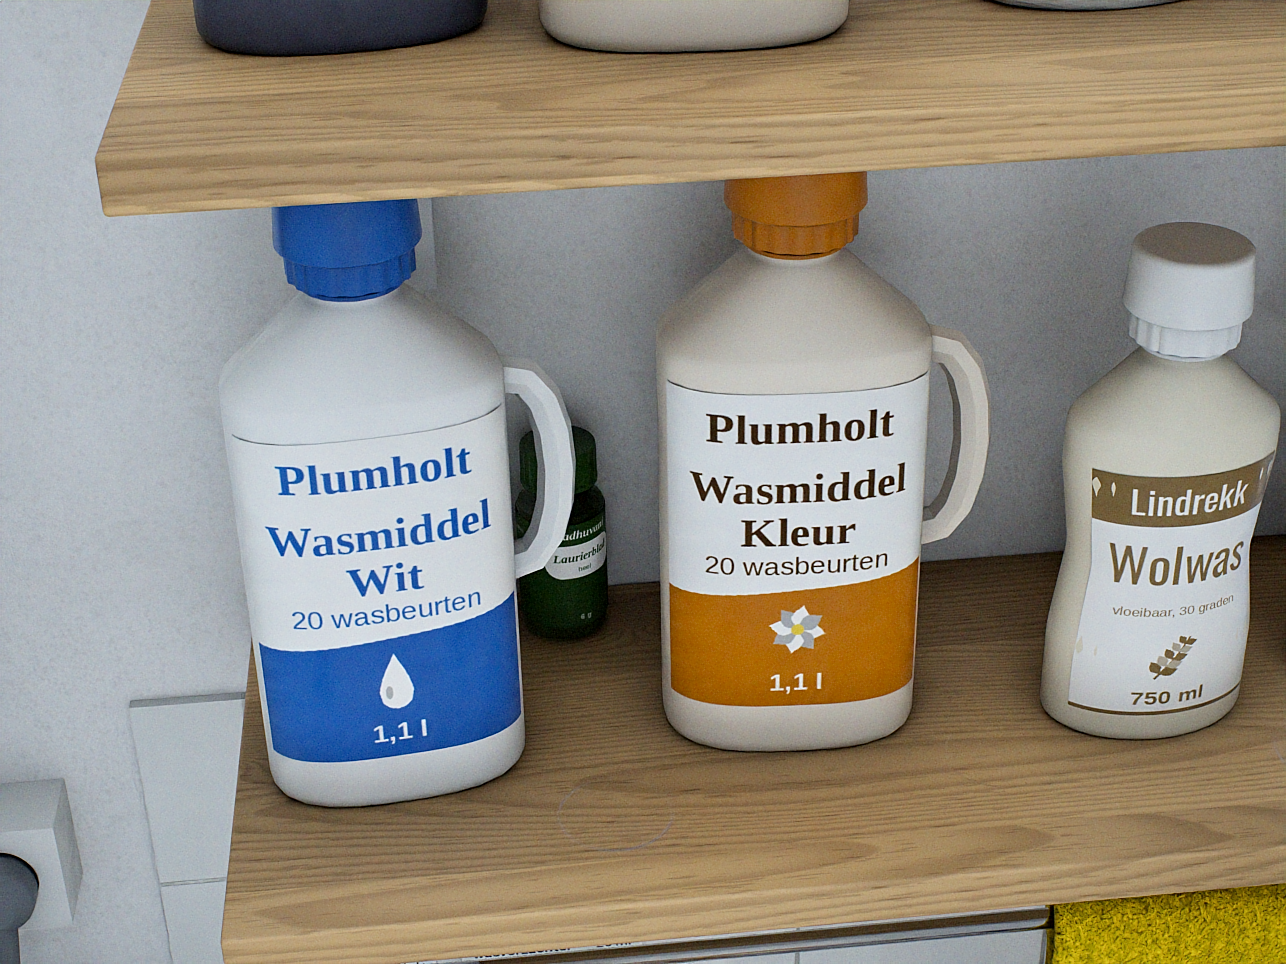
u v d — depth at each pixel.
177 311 0.960
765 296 0.833
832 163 0.691
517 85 0.716
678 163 0.685
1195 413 0.854
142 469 0.999
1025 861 0.861
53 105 0.906
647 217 0.963
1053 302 1.008
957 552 1.075
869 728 0.928
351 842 0.882
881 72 0.719
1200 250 0.836
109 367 0.971
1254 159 0.982
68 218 0.932
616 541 1.049
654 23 0.736
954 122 0.688
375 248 0.786
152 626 1.044
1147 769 0.914
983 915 0.935
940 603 1.037
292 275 0.804
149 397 0.981
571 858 0.869
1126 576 0.891
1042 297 1.006
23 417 0.979
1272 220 0.999
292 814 0.900
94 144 0.917
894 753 0.928
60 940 1.138
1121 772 0.912
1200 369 0.854
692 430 0.853
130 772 1.087
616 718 0.957
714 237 0.971
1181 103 0.694
